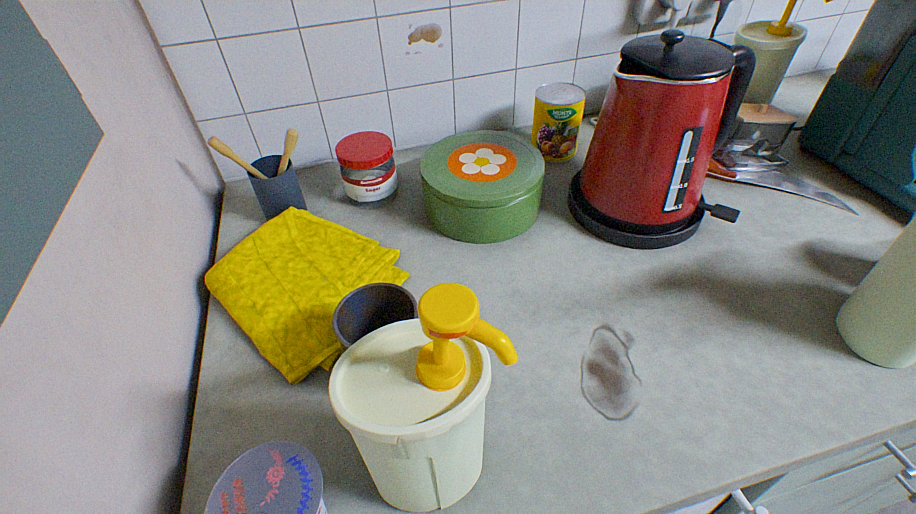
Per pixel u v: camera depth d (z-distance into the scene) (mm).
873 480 707
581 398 454
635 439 423
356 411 291
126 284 427
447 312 254
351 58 679
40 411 295
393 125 768
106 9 513
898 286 422
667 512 405
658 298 539
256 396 472
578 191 649
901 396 441
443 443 301
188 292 558
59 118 246
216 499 324
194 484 413
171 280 520
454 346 310
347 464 419
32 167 217
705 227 623
